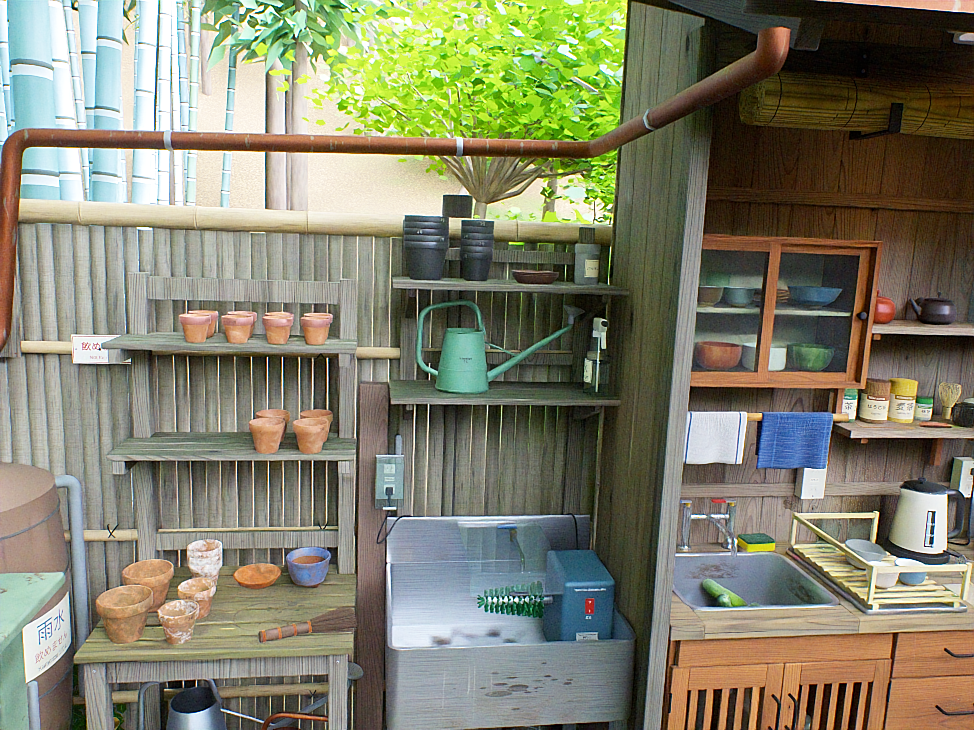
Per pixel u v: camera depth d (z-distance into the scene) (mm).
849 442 2419
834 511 2453
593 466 2413
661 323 1819
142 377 2054
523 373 2327
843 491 2431
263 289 2073
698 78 1565
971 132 1569
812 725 1972
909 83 1538
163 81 10424
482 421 2335
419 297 2249
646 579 1892
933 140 2284
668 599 1761
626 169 2095
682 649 1878
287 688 2371
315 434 1953
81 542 2091
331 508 2314
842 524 2465
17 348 2076
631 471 2016
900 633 1956
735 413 2085
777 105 1482
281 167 18164
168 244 2127
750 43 1571
